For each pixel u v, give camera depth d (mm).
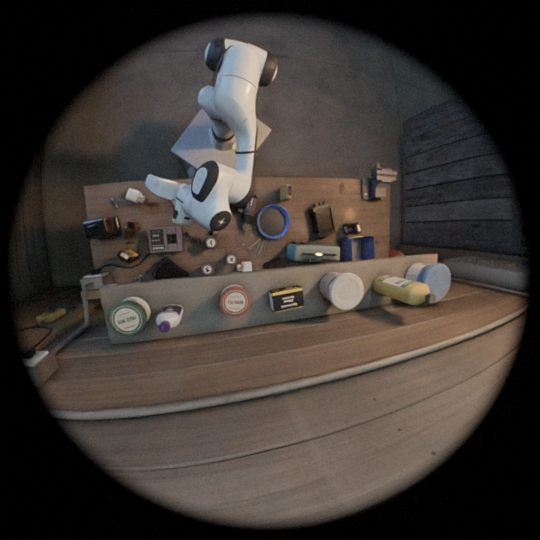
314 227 1258
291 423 382
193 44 1694
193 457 317
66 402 417
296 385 456
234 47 502
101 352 655
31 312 996
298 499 247
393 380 469
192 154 1208
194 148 1206
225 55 541
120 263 1080
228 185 591
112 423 378
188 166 1874
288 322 831
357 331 721
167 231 1055
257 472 292
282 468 296
